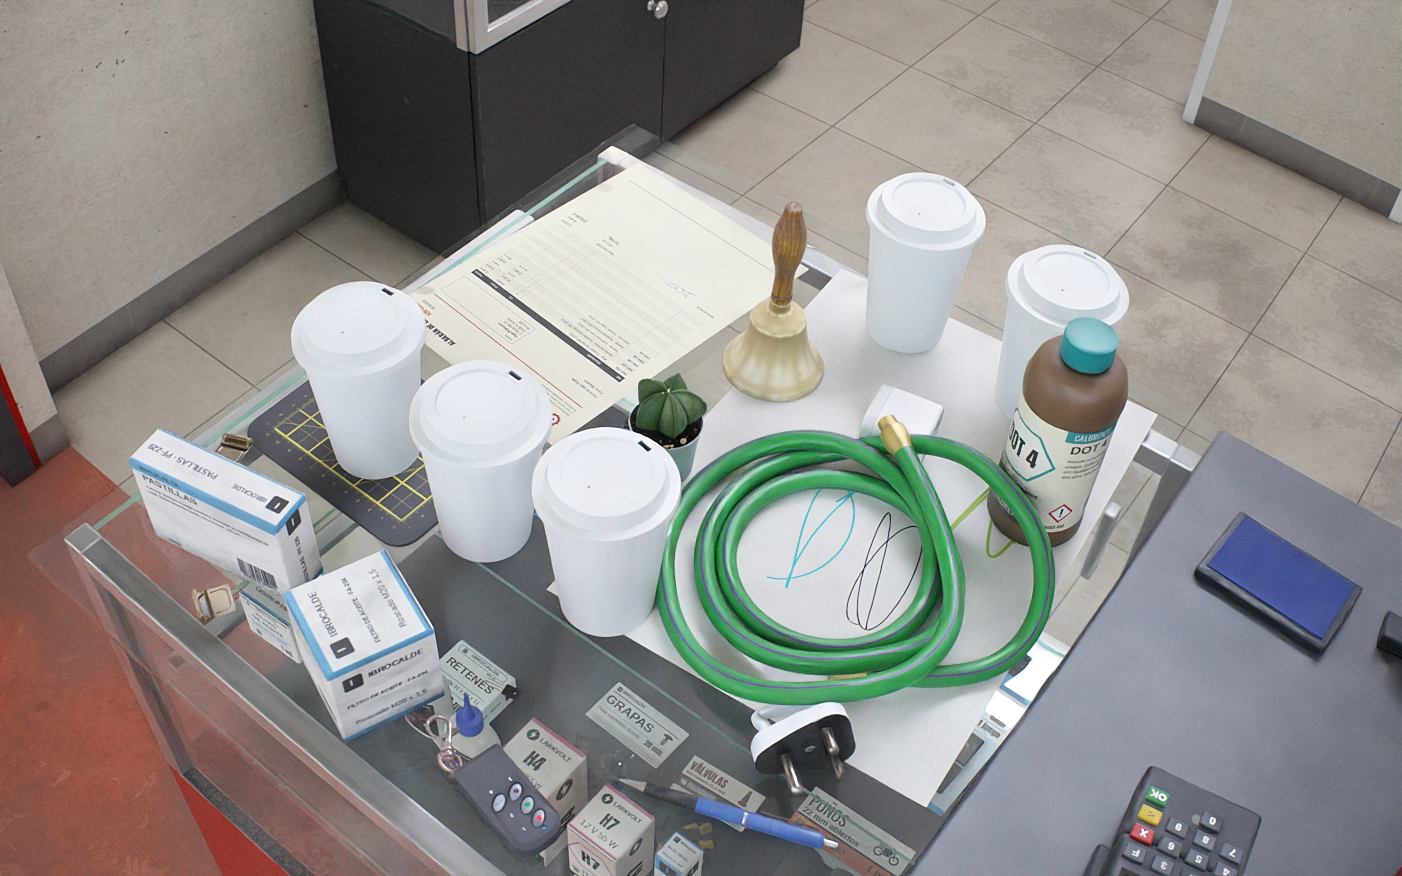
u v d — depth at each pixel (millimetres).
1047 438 936
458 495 915
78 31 2046
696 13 2693
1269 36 2871
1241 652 963
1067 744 907
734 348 1119
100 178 2226
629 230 1234
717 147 2936
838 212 2809
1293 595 983
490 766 860
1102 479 1066
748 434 1077
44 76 2035
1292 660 960
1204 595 995
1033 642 940
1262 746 911
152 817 1845
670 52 2688
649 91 2697
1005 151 2991
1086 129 3071
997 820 867
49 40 2010
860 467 1061
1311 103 2898
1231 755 906
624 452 885
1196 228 2853
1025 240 2786
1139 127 3093
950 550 963
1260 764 902
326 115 2596
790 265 1038
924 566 981
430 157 2470
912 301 1098
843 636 956
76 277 2285
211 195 2454
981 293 2668
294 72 2472
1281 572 997
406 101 2417
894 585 987
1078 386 906
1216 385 2536
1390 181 2881
